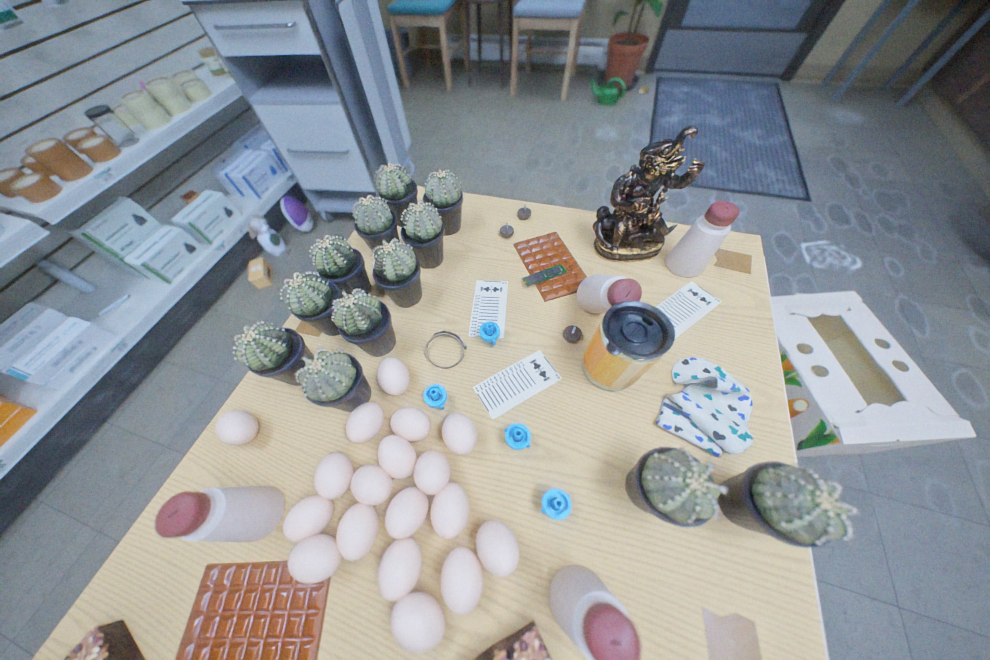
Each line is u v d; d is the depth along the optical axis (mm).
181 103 1257
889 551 871
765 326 443
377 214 474
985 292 1267
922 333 1194
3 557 1002
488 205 617
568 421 393
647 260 519
